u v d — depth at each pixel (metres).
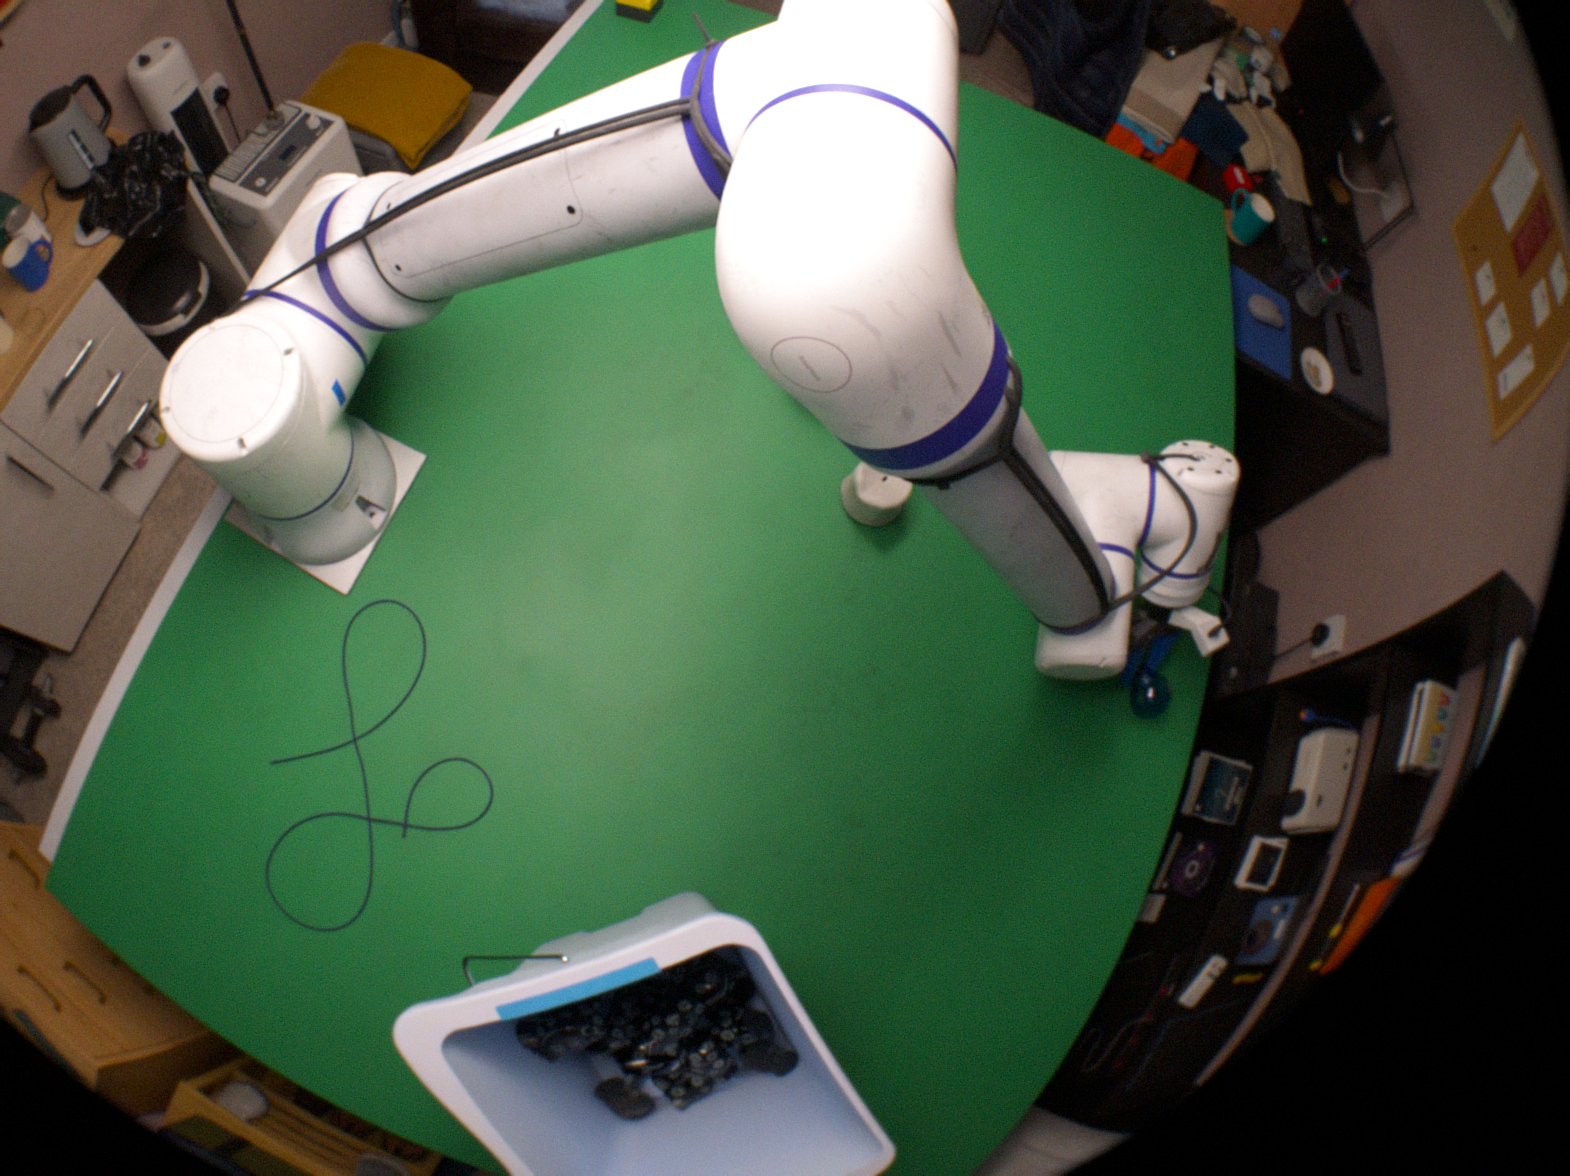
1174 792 0.712
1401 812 0.473
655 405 0.992
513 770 0.759
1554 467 0.435
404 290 0.693
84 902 0.586
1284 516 1.518
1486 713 0.311
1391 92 1.321
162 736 0.735
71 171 1.324
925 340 0.341
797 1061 0.519
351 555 0.864
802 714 0.798
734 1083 0.525
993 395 0.383
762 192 0.345
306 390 0.688
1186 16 1.607
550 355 1.024
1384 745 0.553
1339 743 0.754
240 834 0.686
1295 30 1.587
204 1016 0.534
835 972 0.633
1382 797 0.506
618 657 0.830
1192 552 0.669
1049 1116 0.649
